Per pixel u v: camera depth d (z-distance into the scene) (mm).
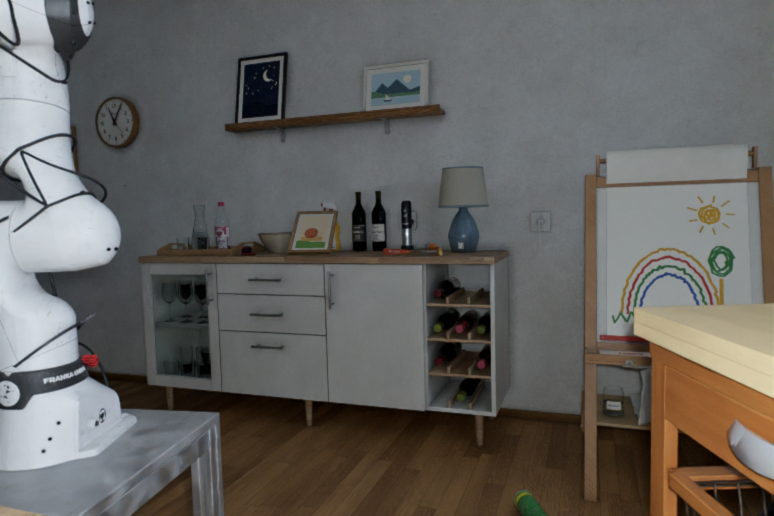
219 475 1031
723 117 2364
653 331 730
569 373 2655
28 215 807
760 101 2316
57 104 852
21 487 758
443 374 2418
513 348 2735
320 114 2980
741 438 565
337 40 2915
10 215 807
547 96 2592
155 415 1026
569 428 2596
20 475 794
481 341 2351
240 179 3175
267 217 3136
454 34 2712
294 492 2056
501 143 2678
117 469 806
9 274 820
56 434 832
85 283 3623
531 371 2714
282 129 3056
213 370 2791
